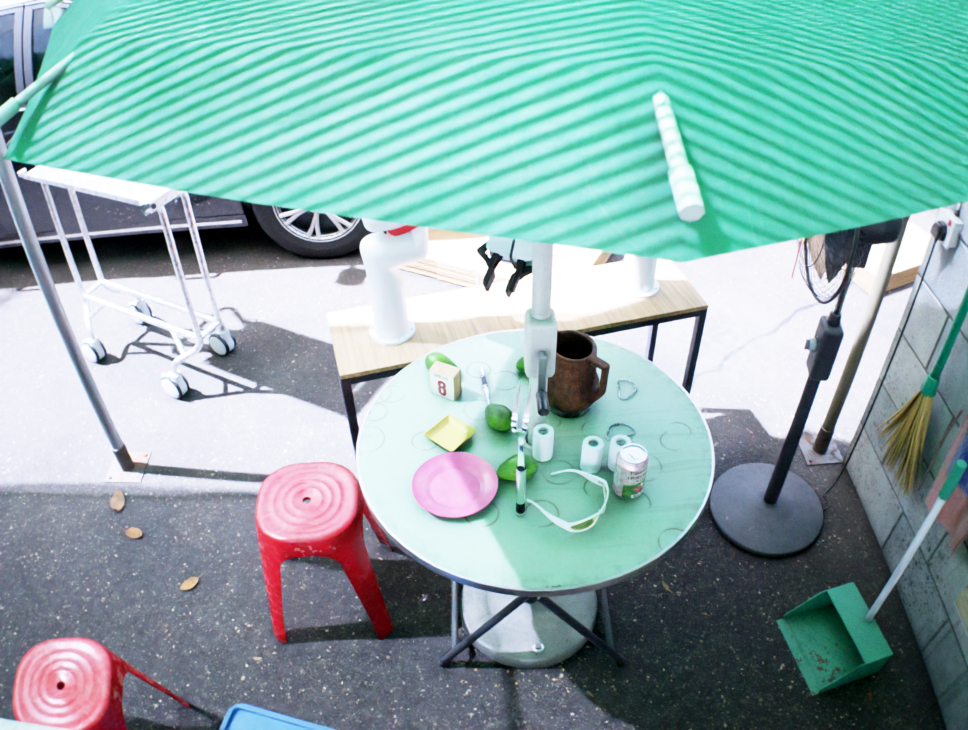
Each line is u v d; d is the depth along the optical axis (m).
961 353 1.841
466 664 2.054
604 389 1.678
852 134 0.522
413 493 1.560
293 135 0.538
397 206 0.506
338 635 2.120
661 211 0.456
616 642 2.100
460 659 2.066
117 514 2.439
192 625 2.125
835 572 2.248
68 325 2.160
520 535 1.501
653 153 0.464
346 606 2.196
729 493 2.467
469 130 0.502
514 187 0.486
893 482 2.149
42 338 3.193
